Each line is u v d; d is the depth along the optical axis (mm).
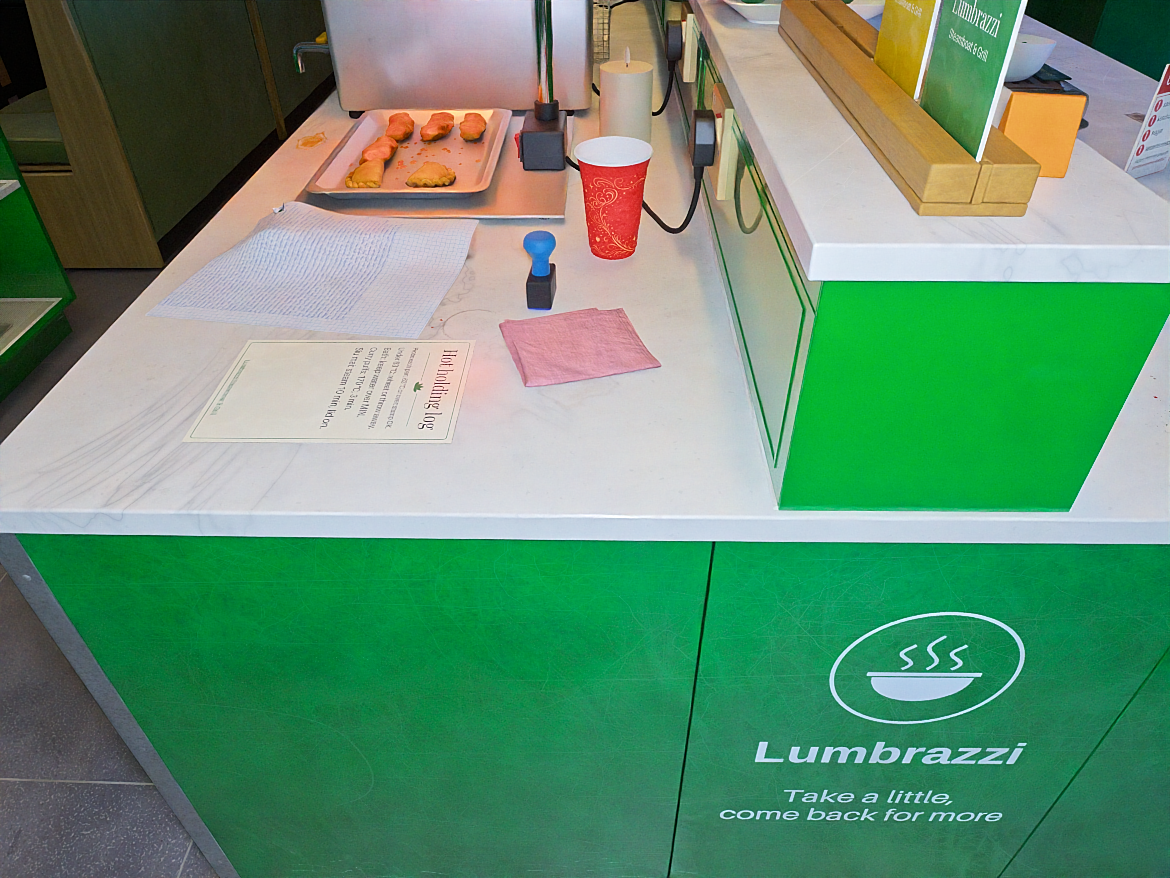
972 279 424
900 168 466
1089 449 502
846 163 506
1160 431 606
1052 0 3971
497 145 1038
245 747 757
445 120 1118
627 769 764
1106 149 1102
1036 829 826
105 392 662
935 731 712
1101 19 3584
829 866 889
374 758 763
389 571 593
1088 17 3671
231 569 596
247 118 3274
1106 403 480
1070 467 512
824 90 627
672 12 1400
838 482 525
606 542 568
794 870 897
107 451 601
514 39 1149
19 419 1995
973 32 433
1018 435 497
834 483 525
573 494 558
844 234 423
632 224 820
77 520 556
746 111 612
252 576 601
